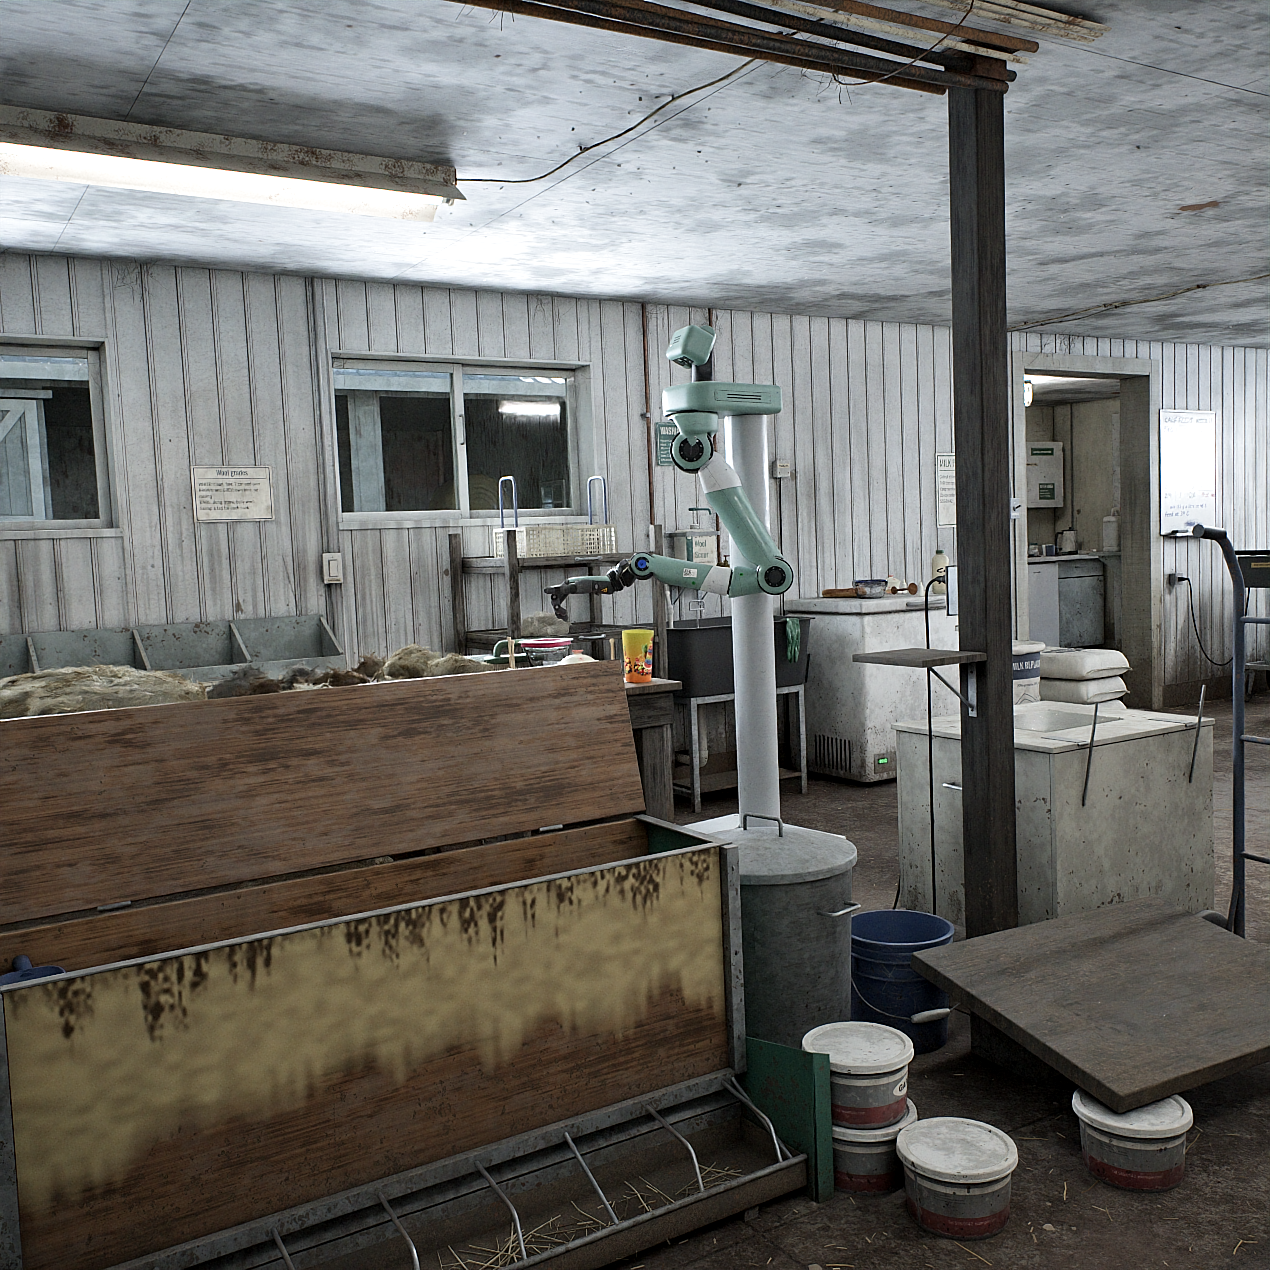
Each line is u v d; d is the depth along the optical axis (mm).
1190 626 7840
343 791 2260
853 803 5352
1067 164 3748
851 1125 2179
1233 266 5390
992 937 2745
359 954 1930
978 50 2734
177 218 3921
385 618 5034
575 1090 2148
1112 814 3081
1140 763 3130
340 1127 1927
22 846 1984
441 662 2985
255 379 4725
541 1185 2117
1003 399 2865
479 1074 2049
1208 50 2899
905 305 5948
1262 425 8144
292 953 1874
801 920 2468
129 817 2071
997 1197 2041
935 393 6589
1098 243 4823
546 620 4993
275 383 4765
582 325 5457
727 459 3540
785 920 2461
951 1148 2104
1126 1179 2168
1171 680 7763
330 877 2204
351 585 4957
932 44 2780
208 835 2128
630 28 2417
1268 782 5437
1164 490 7616
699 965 2275
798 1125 2194
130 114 3008
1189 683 7861
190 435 4604
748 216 4176
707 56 2791
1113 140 3537
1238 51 2916
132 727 2102
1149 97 3195
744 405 3405
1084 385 9724
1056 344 7067
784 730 6155
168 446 4570
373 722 2315
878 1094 2168
